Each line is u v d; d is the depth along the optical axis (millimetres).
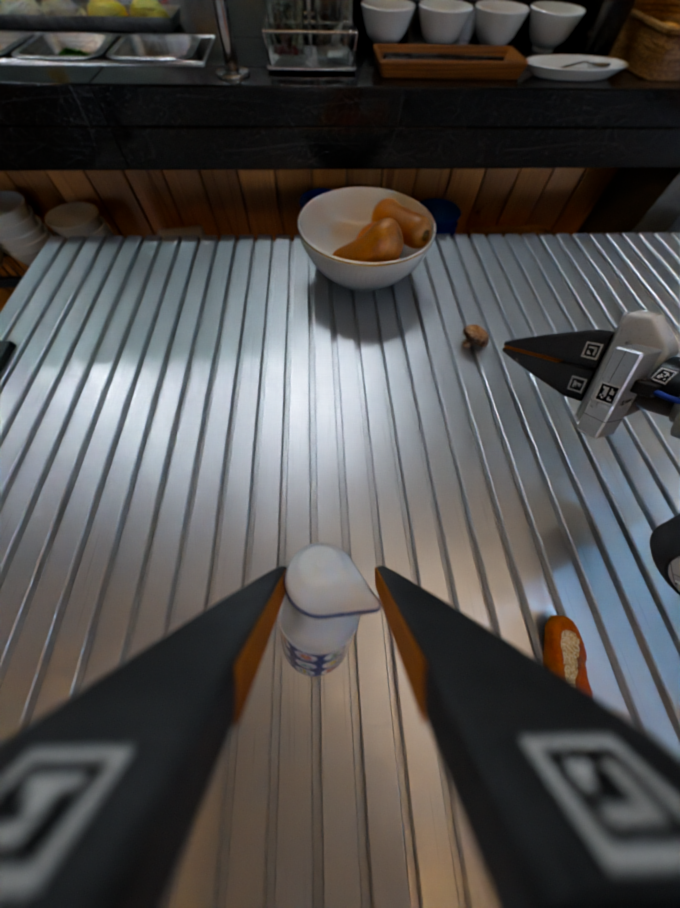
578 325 536
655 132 597
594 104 555
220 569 343
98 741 53
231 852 247
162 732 55
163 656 79
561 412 451
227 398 449
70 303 536
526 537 367
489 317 540
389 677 311
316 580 135
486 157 613
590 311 554
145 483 387
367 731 283
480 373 490
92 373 464
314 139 571
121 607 324
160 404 441
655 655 315
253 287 563
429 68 525
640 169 766
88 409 435
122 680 70
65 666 300
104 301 537
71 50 598
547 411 451
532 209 877
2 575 339
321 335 511
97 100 509
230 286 581
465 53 567
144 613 322
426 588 339
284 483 404
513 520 376
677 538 250
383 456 411
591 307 559
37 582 340
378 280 481
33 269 572
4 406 434
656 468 413
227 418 433
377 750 277
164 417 431
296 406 445
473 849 251
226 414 436
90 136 547
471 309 549
